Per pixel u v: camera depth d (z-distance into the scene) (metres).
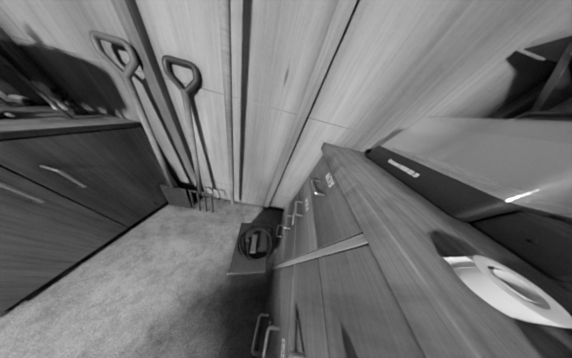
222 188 1.015
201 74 0.452
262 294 0.651
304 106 0.467
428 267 0.115
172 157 0.801
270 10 0.331
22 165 0.364
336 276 0.234
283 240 0.732
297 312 0.315
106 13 0.366
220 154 0.737
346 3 0.293
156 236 0.762
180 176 0.951
